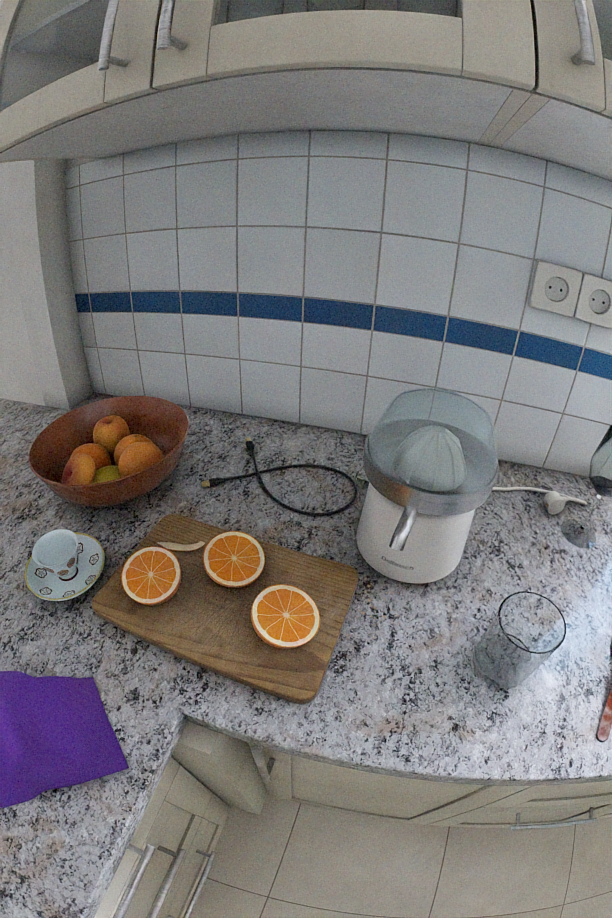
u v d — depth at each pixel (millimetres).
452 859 706
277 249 660
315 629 414
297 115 430
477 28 180
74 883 169
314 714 367
